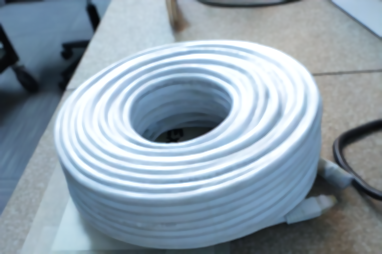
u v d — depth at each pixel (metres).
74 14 2.237
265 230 0.236
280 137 0.195
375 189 0.231
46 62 1.939
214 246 0.234
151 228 0.204
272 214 0.212
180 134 0.301
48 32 2.141
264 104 0.220
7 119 1.681
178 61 0.256
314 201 0.226
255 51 0.250
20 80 1.749
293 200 0.218
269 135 0.199
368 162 0.258
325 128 0.284
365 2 0.349
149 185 0.193
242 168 0.189
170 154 0.203
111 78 0.252
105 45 0.405
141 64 0.260
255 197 0.194
